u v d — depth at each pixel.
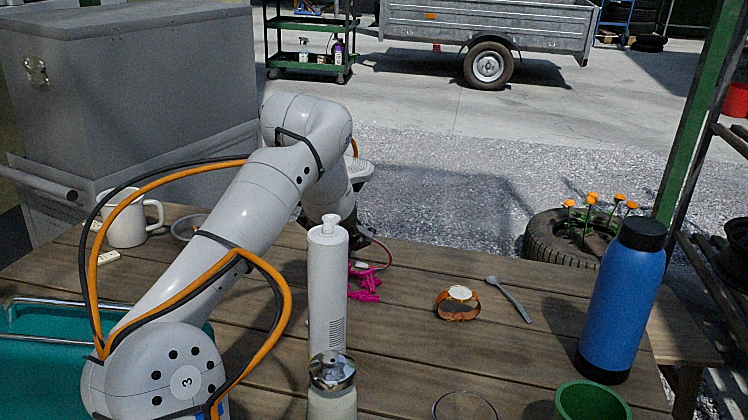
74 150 1.276
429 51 6.888
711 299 2.279
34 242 1.517
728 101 4.770
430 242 2.603
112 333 0.470
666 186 1.762
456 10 5.110
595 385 0.641
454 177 3.313
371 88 5.121
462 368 0.792
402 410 0.717
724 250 2.053
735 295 1.925
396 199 3.003
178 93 1.440
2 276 0.944
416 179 3.259
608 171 3.519
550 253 2.254
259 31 7.648
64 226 1.413
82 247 0.500
